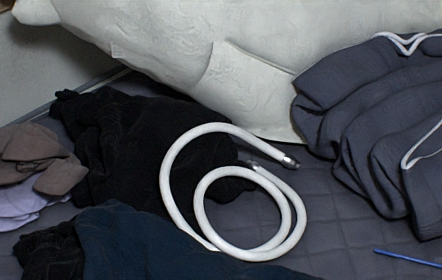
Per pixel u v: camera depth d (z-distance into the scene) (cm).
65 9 164.2
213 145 163.1
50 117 182.2
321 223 160.4
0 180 158.8
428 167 153.8
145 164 162.1
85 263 141.8
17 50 184.1
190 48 165.7
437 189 153.3
